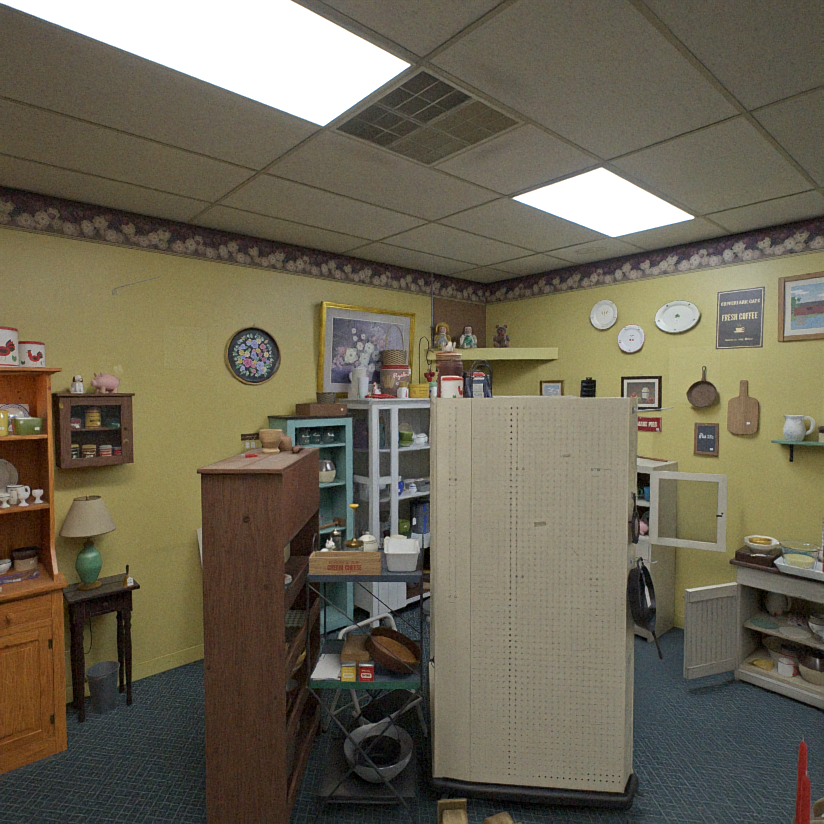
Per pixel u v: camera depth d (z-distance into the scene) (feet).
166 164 8.666
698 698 10.502
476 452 7.372
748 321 12.294
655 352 13.919
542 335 16.511
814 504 11.461
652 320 13.955
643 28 5.432
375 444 13.501
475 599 7.455
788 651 11.222
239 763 6.933
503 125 7.400
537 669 7.403
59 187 9.628
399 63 5.937
